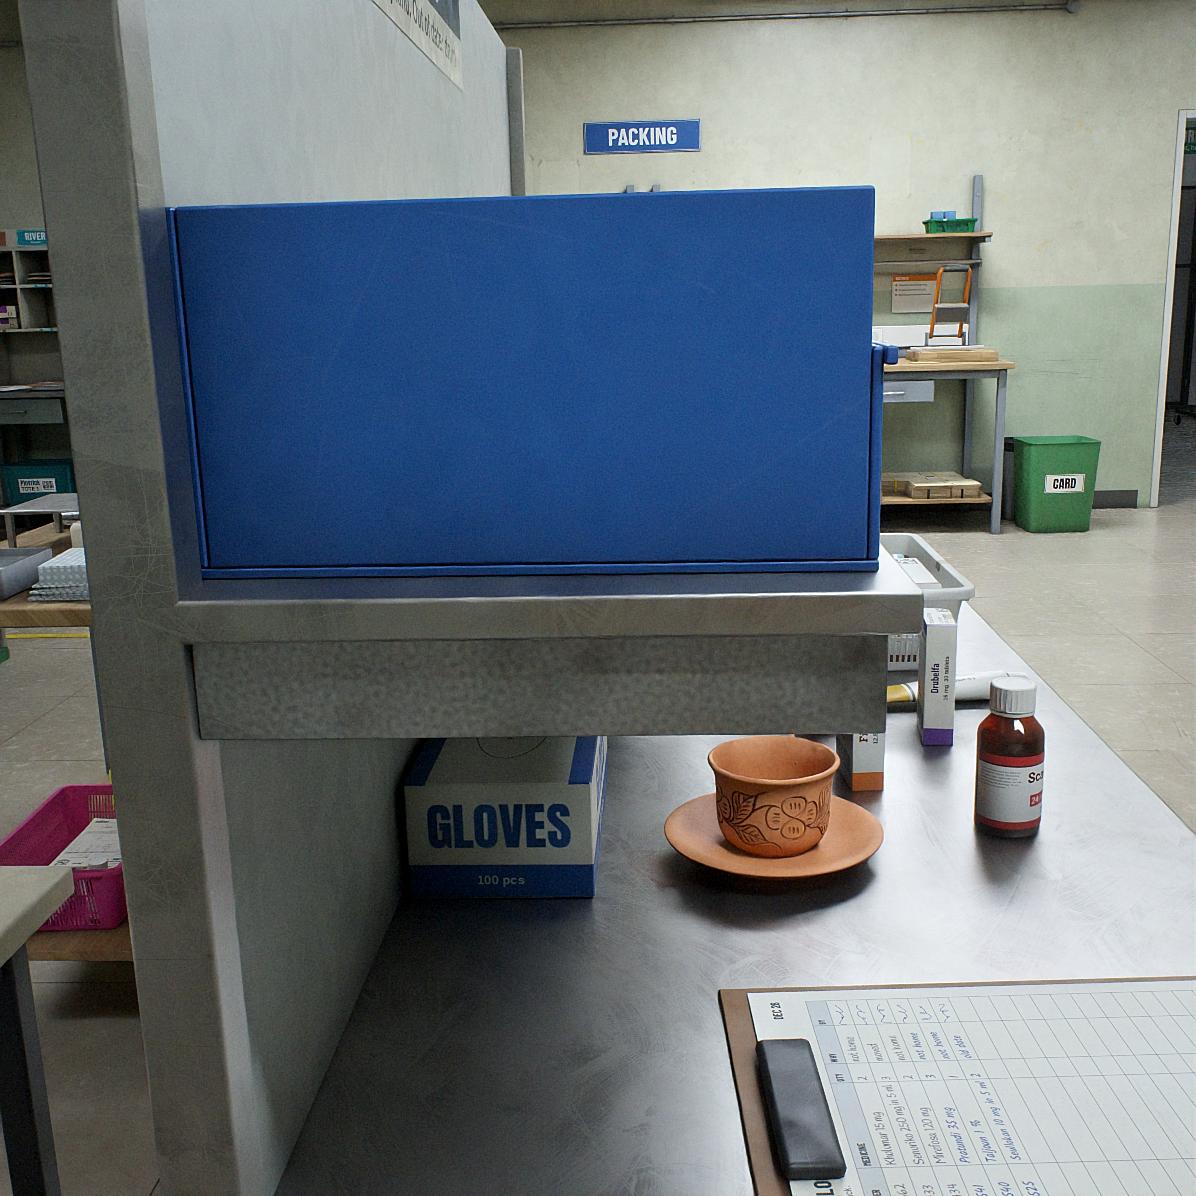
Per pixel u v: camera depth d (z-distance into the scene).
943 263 6.788
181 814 0.434
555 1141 0.591
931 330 6.747
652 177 6.899
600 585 0.424
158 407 0.404
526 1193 0.557
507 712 0.427
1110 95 6.711
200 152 0.489
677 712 0.425
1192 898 0.807
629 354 0.422
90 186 0.388
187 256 0.423
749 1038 0.663
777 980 0.724
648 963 0.746
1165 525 6.661
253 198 0.552
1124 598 5.153
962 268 6.505
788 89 6.769
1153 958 0.737
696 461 0.429
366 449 0.434
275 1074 0.564
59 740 3.788
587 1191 0.558
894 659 1.291
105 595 0.418
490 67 1.349
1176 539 6.295
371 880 0.752
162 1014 0.452
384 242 0.418
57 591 1.979
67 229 0.391
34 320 7.007
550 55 6.779
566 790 0.811
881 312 7.013
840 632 0.410
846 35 6.697
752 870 0.819
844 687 0.421
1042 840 0.897
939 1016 0.676
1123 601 5.105
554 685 0.425
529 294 0.419
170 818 0.435
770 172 6.869
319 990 0.637
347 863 0.696
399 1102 0.623
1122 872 0.845
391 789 0.811
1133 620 4.816
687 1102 0.617
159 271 0.405
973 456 7.172
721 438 0.426
